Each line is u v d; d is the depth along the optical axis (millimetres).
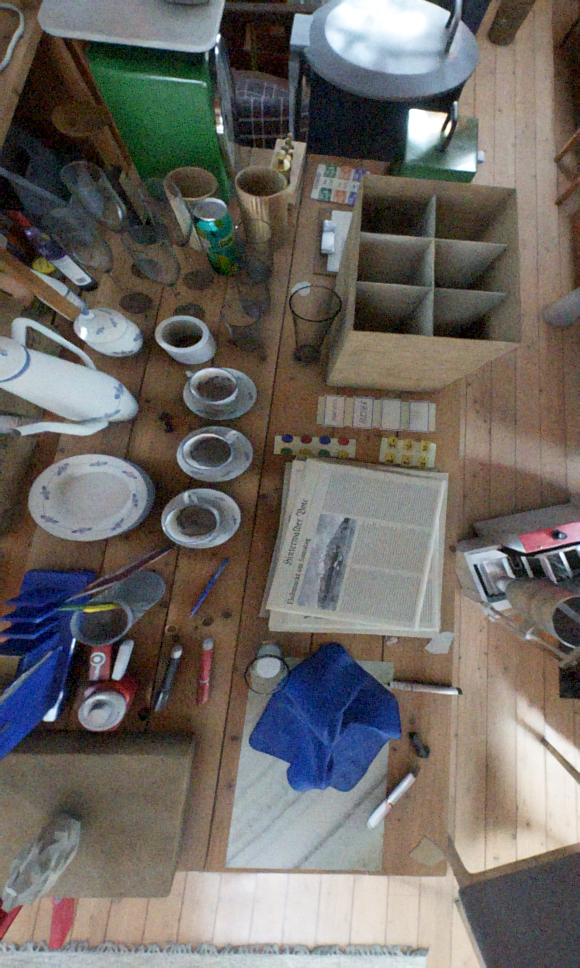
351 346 332
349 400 480
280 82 910
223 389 464
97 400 352
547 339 1370
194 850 375
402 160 476
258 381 479
